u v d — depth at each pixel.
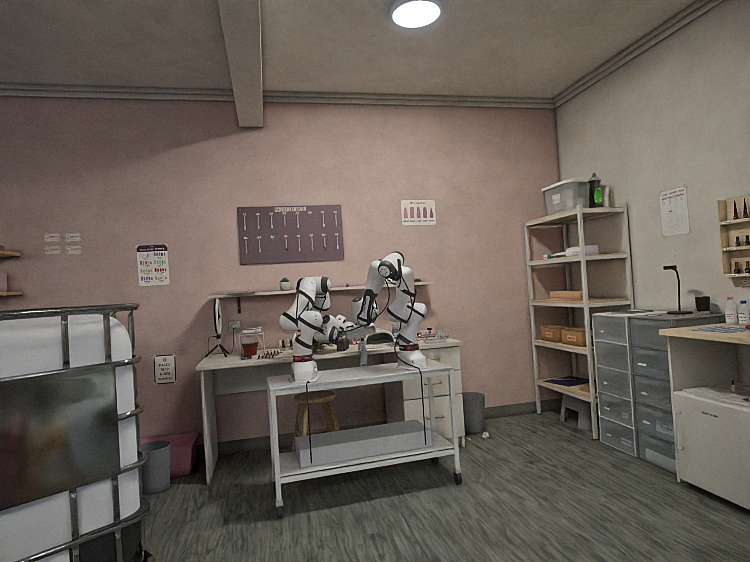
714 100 2.817
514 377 4.160
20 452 1.665
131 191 3.525
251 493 2.884
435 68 3.514
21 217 3.362
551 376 4.239
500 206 4.178
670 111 3.122
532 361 4.202
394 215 3.964
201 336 3.602
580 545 2.115
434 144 4.060
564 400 3.902
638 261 3.465
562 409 3.917
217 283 3.639
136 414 1.966
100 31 2.757
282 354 3.338
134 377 2.091
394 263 2.792
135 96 3.531
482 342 4.103
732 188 2.741
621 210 3.519
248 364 3.094
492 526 2.324
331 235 3.829
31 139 3.390
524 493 2.654
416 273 3.991
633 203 3.480
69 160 3.440
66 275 3.414
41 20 2.614
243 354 3.475
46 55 2.983
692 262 3.027
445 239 4.057
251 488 2.958
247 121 3.594
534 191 4.256
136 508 1.986
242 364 3.086
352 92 3.852
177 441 3.509
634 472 2.836
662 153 3.203
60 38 2.803
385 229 3.943
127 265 3.504
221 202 3.663
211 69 3.307
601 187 3.797
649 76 3.271
